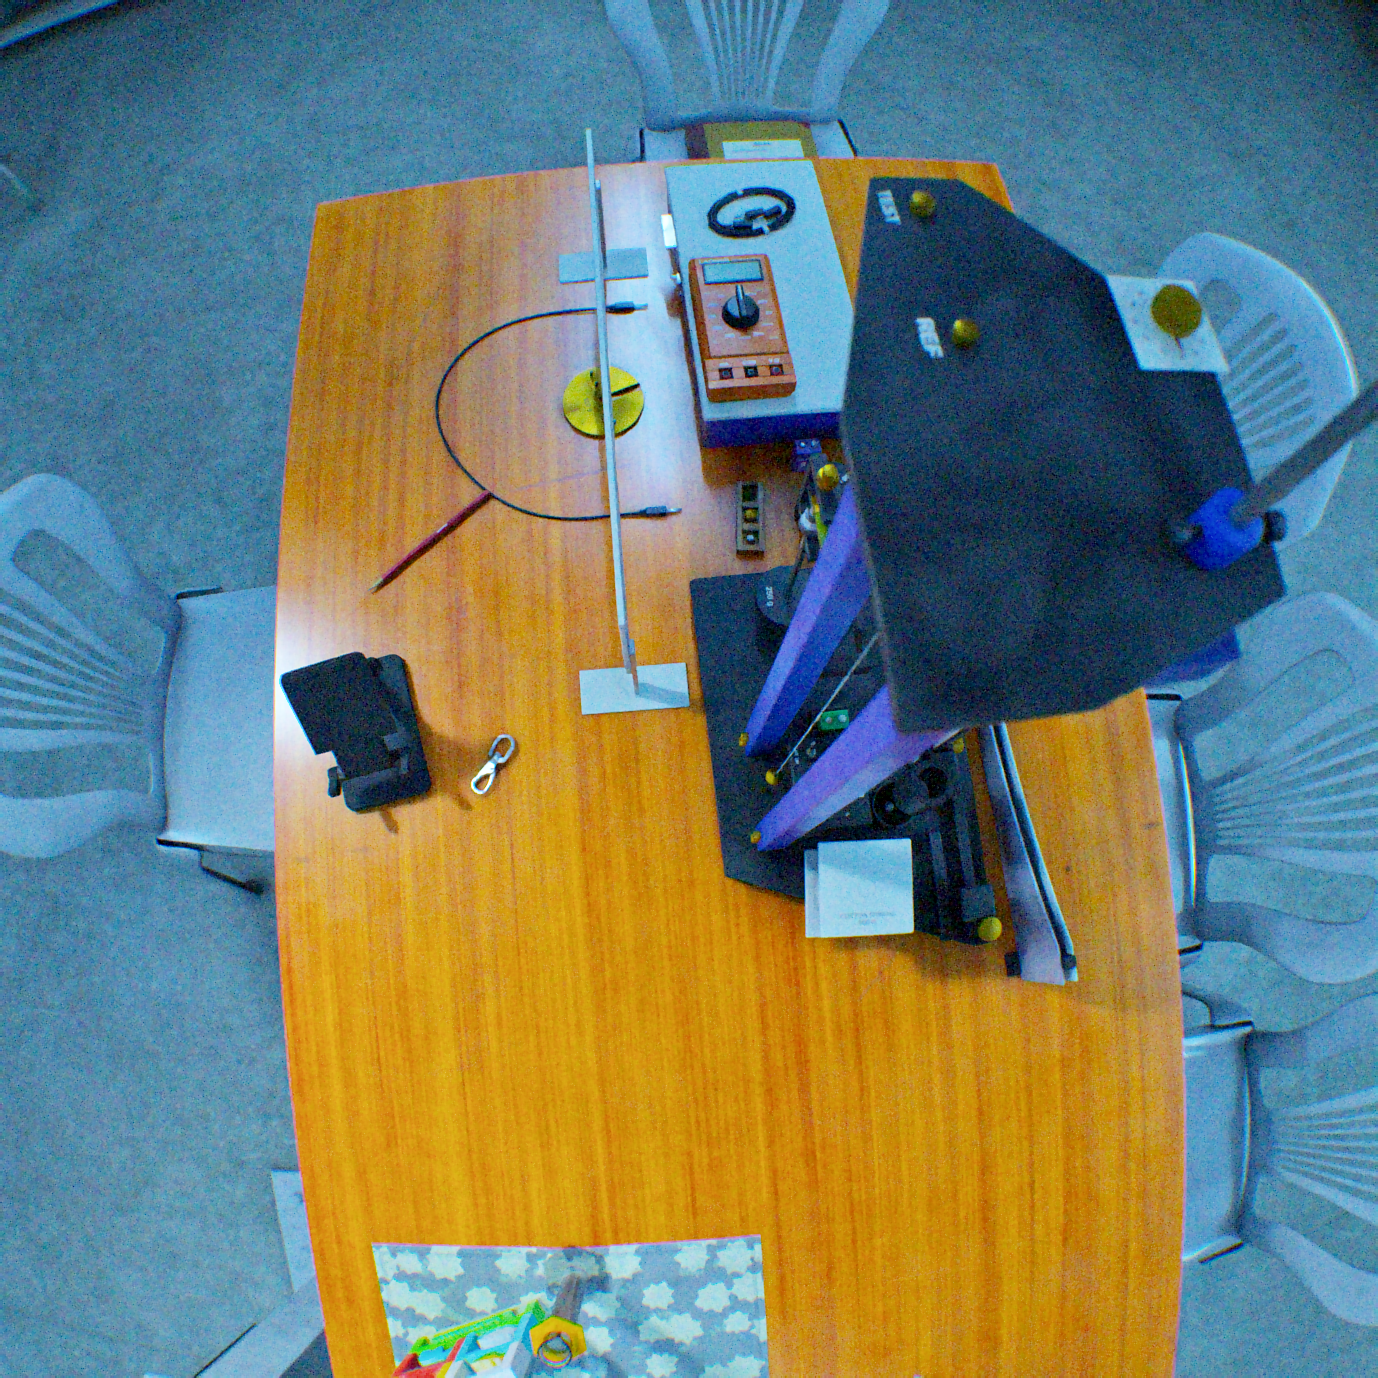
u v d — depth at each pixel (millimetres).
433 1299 802
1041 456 365
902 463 363
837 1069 864
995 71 2185
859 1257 811
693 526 1010
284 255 2031
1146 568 352
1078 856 912
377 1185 836
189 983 1609
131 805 1179
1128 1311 774
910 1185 830
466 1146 848
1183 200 2069
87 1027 1581
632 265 1097
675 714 958
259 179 2106
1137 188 2074
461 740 954
